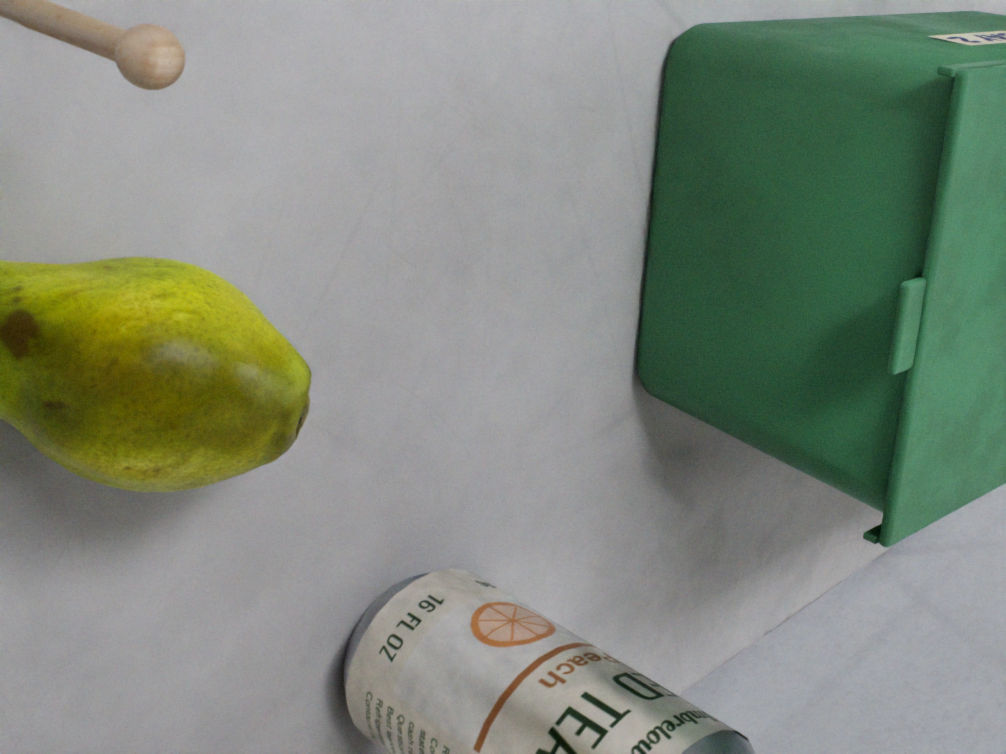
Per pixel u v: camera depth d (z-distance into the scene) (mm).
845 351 503
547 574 577
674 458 620
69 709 423
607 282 552
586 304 546
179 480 354
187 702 456
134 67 266
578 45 503
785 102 501
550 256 523
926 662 737
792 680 718
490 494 536
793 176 504
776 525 703
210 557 446
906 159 471
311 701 497
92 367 333
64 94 367
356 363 468
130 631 431
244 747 480
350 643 498
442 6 452
